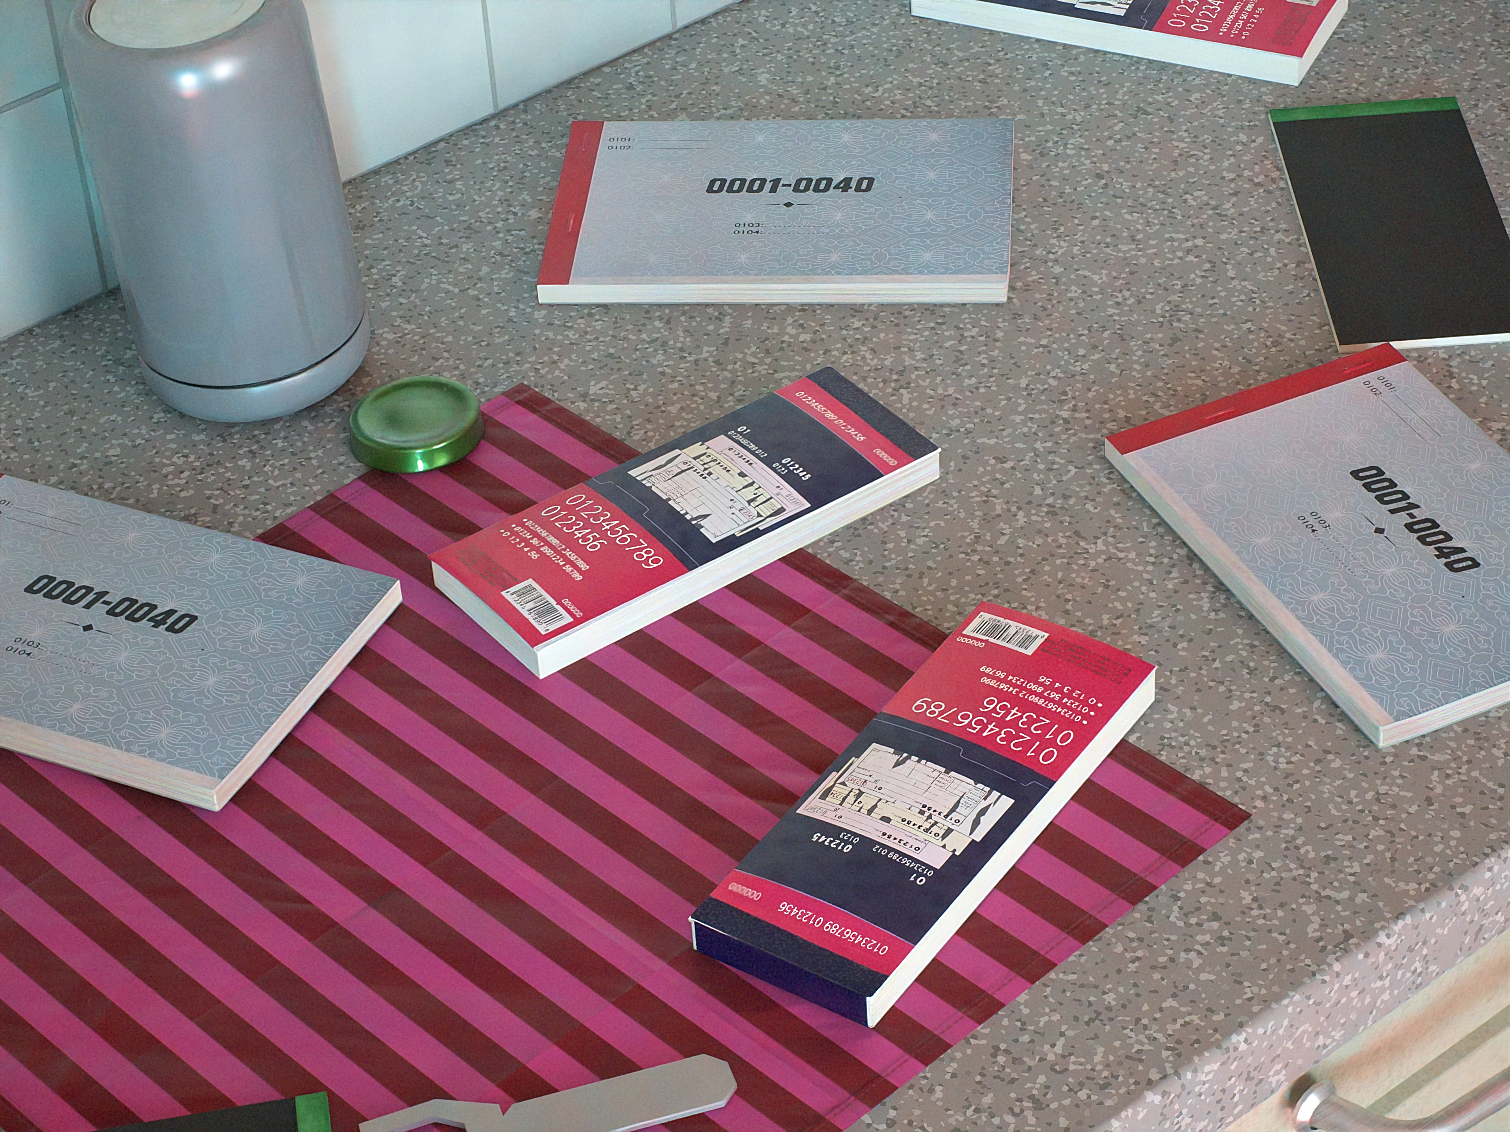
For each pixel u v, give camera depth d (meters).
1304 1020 1.151
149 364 1.408
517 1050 1.142
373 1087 1.133
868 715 1.259
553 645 1.280
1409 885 1.179
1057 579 1.313
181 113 1.318
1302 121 1.540
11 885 1.215
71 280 1.479
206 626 1.301
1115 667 1.246
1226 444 1.355
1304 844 1.197
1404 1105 1.310
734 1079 1.124
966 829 1.187
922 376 1.417
